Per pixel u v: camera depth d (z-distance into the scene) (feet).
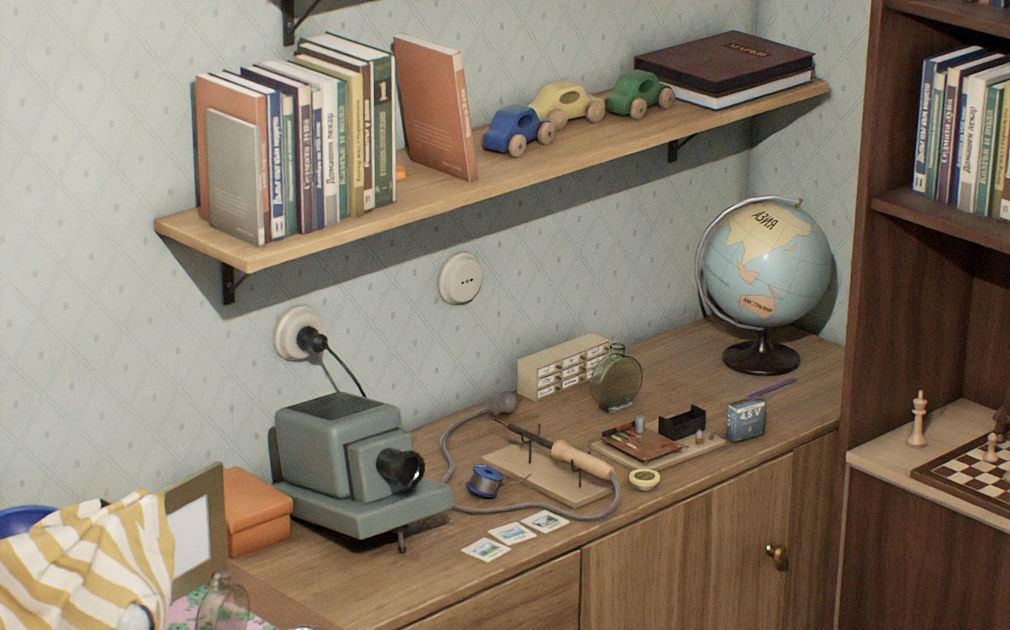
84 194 10.290
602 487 11.421
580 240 12.639
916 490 11.769
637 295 13.109
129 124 10.344
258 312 11.200
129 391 10.800
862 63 12.642
